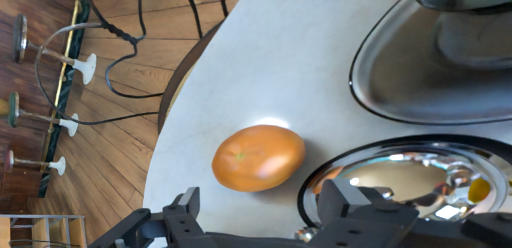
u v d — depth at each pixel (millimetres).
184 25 1005
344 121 149
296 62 172
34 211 3963
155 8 1174
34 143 2656
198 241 73
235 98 214
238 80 211
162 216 124
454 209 97
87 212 1944
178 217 98
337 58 152
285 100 178
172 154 285
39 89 2232
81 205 2063
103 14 1681
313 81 163
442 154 102
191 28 971
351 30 146
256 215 197
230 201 218
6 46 1896
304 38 168
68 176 2377
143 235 131
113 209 1555
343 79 150
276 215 184
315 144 162
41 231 1851
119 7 1484
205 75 242
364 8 141
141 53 1278
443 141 113
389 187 110
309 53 165
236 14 213
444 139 114
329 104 156
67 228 1872
